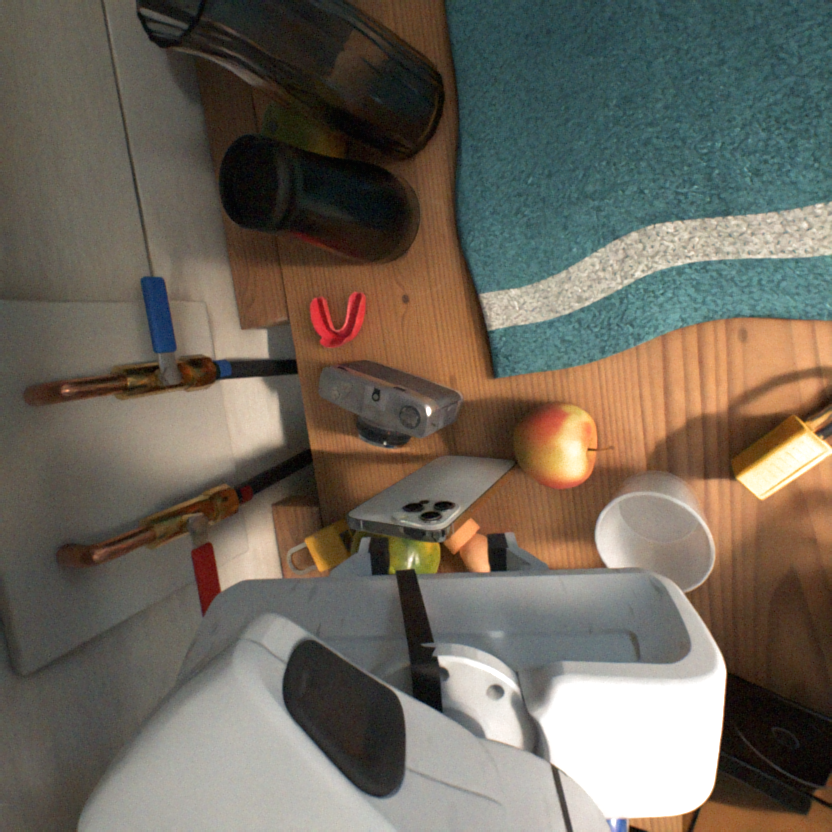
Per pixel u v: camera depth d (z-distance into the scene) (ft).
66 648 1.162
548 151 1.145
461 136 1.236
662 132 1.027
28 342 1.152
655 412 1.120
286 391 1.952
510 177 1.196
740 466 0.978
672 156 1.023
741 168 0.968
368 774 0.302
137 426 1.356
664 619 0.591
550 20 1.105
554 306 1.185
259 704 0.301
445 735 0.361
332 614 0.647
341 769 0.300
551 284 1.182
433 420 1.211
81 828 0.346
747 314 0.990
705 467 1.084
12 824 1.095
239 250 1.715
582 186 1.118
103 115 1.421
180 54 1.667
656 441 1.127
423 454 1.448
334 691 0.340
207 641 0.612
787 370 0.988
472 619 0.622
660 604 0.619
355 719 0.336
